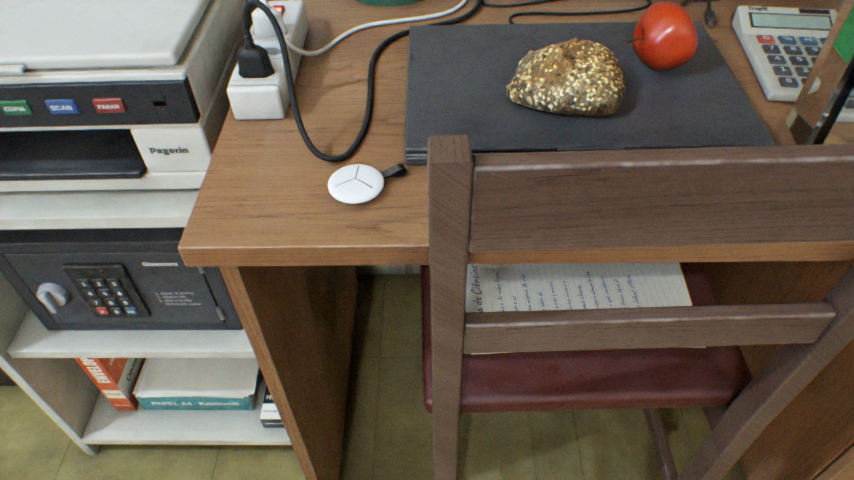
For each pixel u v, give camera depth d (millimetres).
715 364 747
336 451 1108
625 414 1207
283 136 610
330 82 673
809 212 418
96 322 935
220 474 1147
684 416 1200
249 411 1159
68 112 632
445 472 771
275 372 703
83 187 718
